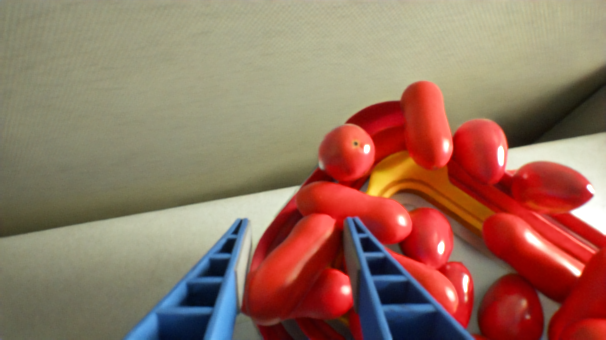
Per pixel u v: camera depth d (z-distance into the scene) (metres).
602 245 0.167
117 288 0.331
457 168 0.175
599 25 0.367
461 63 0.379
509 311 0.137
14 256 0.339
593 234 0.168
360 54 0.335
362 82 0.375
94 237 0.348
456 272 0.141
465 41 0.348
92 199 0.495
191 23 0.266
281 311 0.114
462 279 0.140
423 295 0.093
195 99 0.346
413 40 0.332
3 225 0.513
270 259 0.121
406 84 0.394
